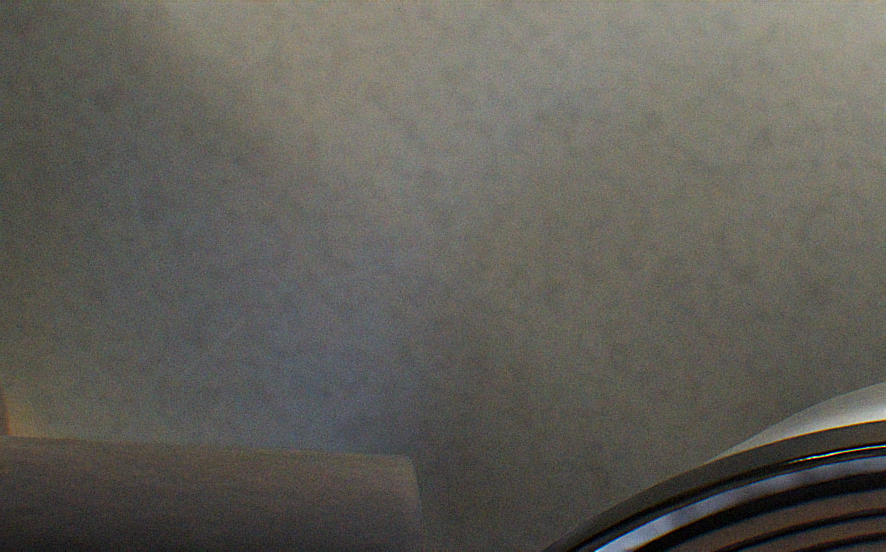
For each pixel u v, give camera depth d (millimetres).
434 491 195
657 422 190
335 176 185
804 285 183
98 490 53
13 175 188
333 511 54
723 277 184
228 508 53
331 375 192
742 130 179
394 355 190
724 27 175
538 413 191
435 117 182
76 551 51
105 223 189
